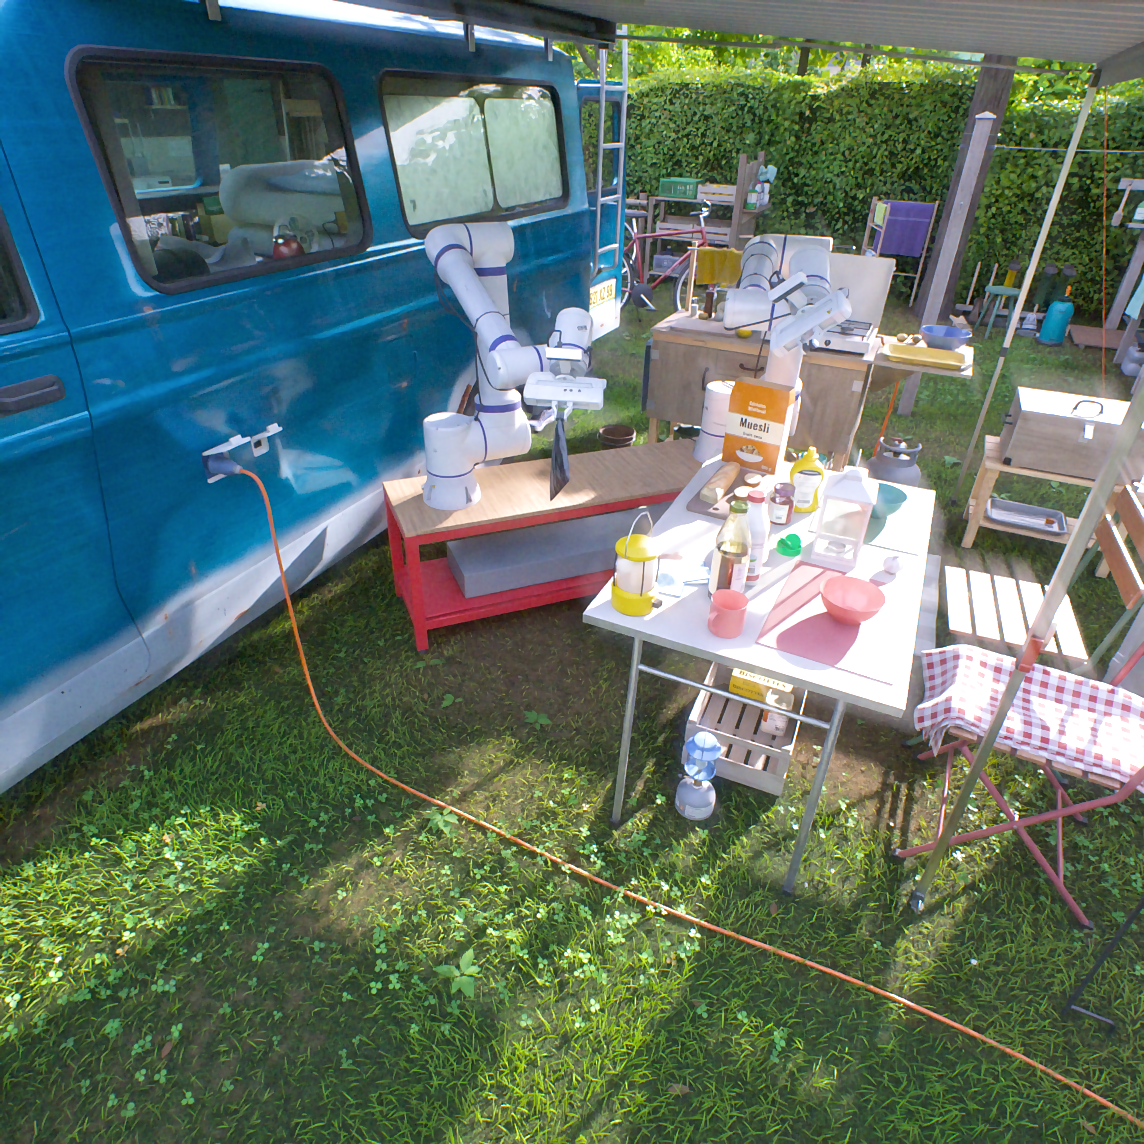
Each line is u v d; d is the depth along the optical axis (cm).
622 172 419.0
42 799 207.4
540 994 166.3
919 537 204.8
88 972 167.9
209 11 187.6
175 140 898.6
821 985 169.7
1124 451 122.1
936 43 271.1
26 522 167.7
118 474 184.3
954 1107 149.3
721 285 361.2
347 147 236.1
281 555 243.8
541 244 348.2
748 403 231.9
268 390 220.9
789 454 384.6
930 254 756.7
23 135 155.3
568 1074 152.8
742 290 194.0
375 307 254.7
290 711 239.3
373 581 306.0
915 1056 157.4
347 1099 148.0
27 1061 152.2
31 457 164.6
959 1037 160.9
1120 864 199.2
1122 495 211.9
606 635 279.1
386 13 254.6
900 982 170.7
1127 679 255.3
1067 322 636.6
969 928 182.5
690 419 364.4
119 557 190.2
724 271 358.6
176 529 203.7
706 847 199.4
